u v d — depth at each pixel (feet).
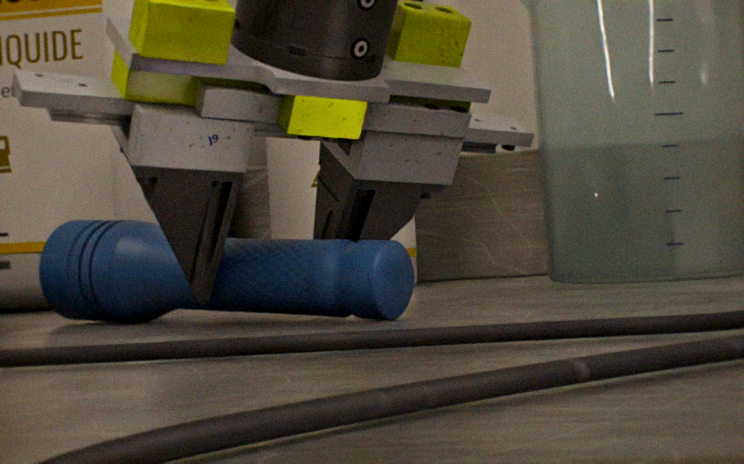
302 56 1.401
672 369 0.858
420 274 2.534
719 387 0.757
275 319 1.613
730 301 1.488
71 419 0.772
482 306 1.648
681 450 0.560
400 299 1.489
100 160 2.087
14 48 2.108
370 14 1.403
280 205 2.232
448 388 0.713
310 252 1.514
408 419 0.697
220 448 0.607
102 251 1.645
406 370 0.942
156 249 1.634
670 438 0.592
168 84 1.401
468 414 0.703
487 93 1.543
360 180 1.535
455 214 2.525
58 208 2.100
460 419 0.686
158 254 1.627
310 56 1.398
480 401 0.753
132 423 0.740
